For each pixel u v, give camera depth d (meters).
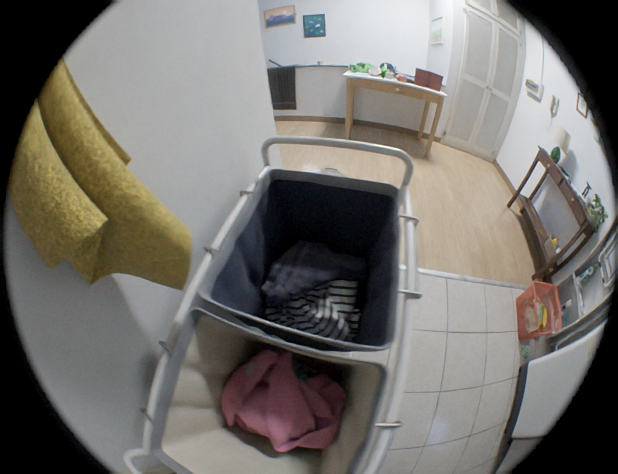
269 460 0.218
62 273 0.079
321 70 1.683
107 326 0.144
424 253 1.066
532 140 0.859
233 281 0.364
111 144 0.111
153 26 0.072
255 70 0.358
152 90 0.151
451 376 0.627
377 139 1.927
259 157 0.519
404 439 0.473
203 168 0.321
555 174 0.508
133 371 0.173
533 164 0.789
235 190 0.446
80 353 0.080
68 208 0.055
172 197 0.264
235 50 0.262
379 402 0.167
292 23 1.706
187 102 0.225
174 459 0.096
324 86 1.853
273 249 0.573
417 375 0.675
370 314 0.395
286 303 0.514
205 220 0.361
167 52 0.132
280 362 0.355
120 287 0.178
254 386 0.331
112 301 0.161
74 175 0.061
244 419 0.263
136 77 0.113
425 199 1.338
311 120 2.280
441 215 1.236
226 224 0.352
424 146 1.867
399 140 1.928
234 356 0.391
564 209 0.538
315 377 0.381
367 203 0.443
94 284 0.132
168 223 0.162
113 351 0.144
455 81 1.227
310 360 0.517
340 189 0.434
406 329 0.224
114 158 0.092
